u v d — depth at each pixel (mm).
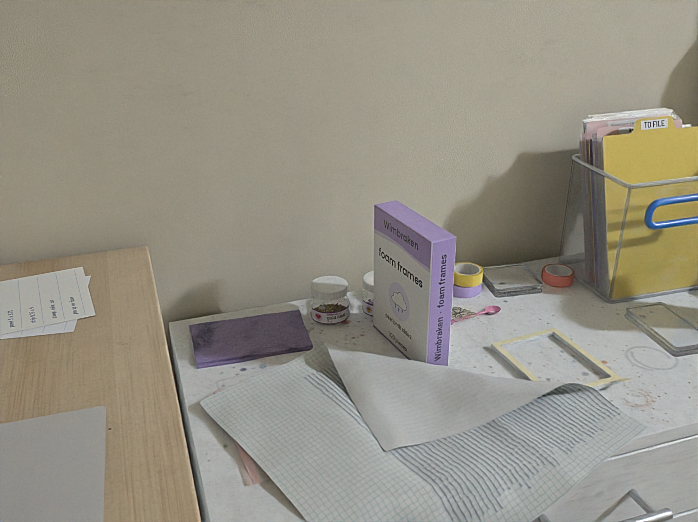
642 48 885
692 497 693
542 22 826
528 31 825
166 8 689
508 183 905
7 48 659
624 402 671
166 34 698
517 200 921
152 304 647
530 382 664
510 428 632
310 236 844
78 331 605
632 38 875
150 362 562
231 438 629
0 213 718
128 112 717
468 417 642
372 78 786
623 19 859
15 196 716
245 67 736
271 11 721
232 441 625
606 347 757
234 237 812
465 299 855
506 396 650
